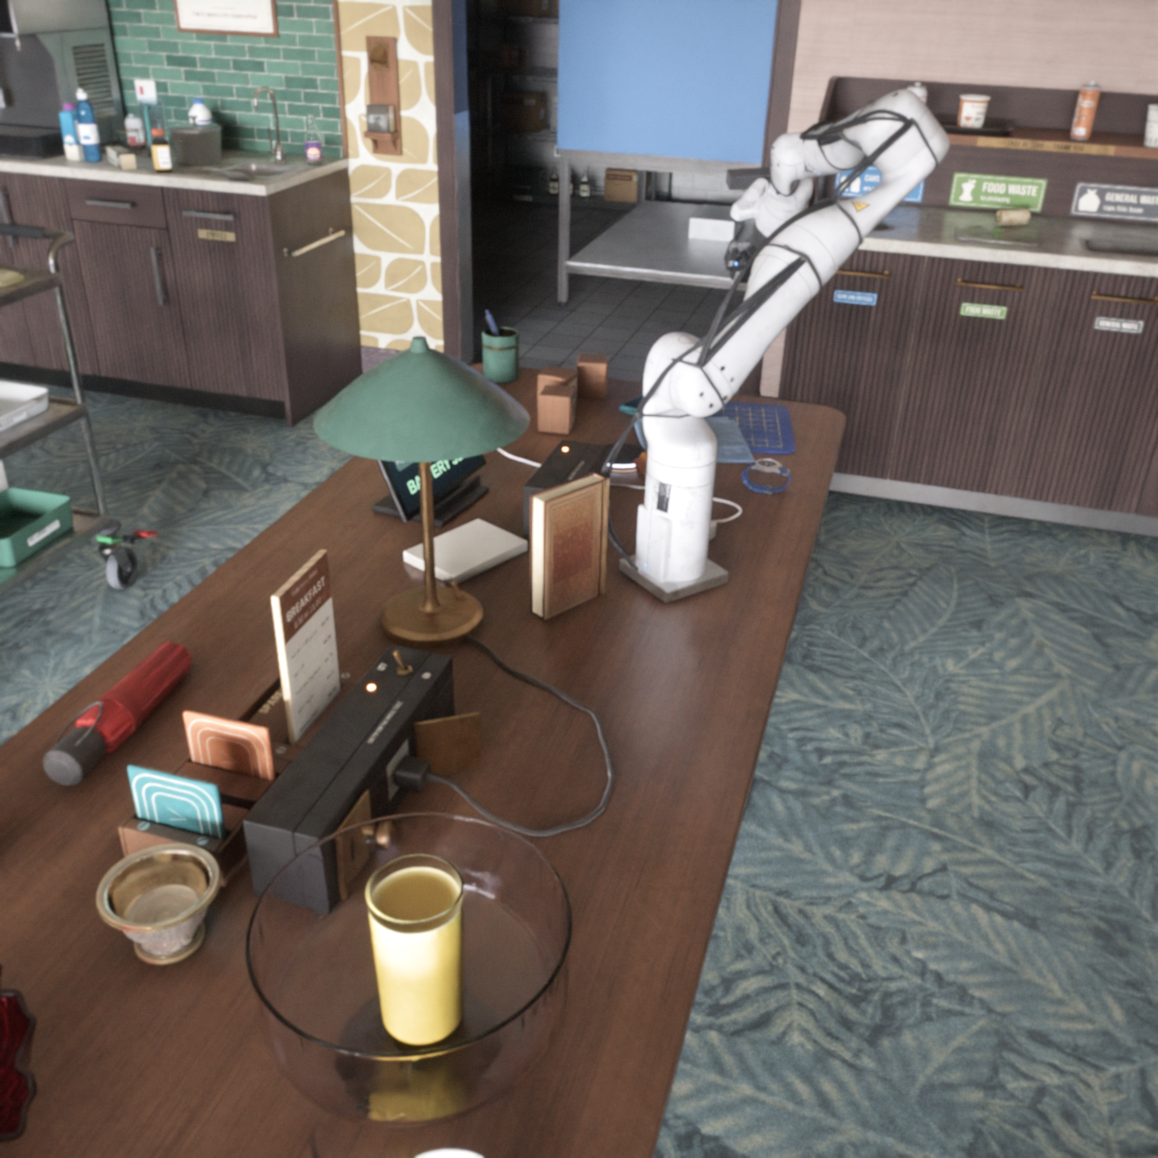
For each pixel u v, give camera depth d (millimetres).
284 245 4149
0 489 3132
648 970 998
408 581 1586
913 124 1440
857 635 3195
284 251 4148
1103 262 3344
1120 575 3547
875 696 2937
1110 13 3557
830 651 3119
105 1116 862
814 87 3898
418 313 4726
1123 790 2633
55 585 3315
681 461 1482
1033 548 3692
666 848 1133
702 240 6369
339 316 4638
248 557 1634
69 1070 895
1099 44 3603
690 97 5310
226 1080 891
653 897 1074
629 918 1051
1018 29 3647
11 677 2906
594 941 1025
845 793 2597
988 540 3733
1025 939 2227
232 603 1522
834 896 2314
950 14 3682
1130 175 3728
